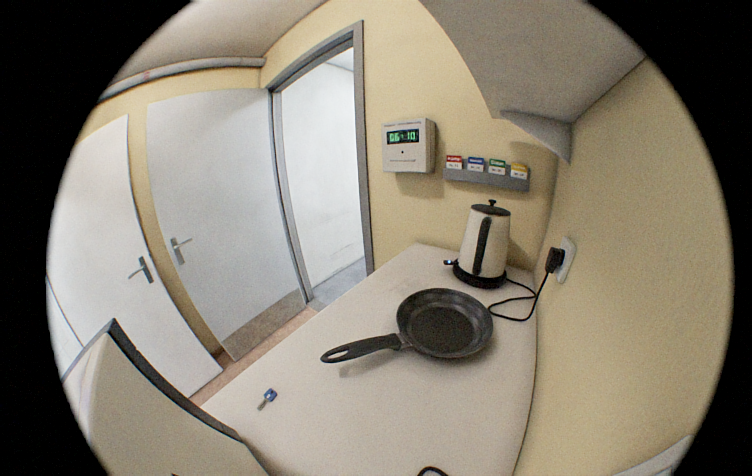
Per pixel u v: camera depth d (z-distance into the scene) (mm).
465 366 323
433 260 682
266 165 1076
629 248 96
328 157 1736
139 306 497
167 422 57
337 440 215
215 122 605
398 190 763
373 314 456
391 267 646
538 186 465
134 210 370
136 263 456
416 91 492
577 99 117
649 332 52
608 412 65
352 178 2131
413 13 241
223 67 443
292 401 264
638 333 66
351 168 2058
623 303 99
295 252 1614
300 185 1602
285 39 468
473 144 515
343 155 1886
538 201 488
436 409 258
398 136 559
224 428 154
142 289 514
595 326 144
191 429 84
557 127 250
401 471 176
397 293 523
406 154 584
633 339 71
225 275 1057
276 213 1299
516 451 172
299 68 633
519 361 313
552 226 437
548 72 93
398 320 384
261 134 928
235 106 653
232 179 900
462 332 389
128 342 58
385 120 619
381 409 263
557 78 96
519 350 335
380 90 546
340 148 1811
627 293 94
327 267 2251
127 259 392
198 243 827
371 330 412
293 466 169
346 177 2048
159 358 620
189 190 666
